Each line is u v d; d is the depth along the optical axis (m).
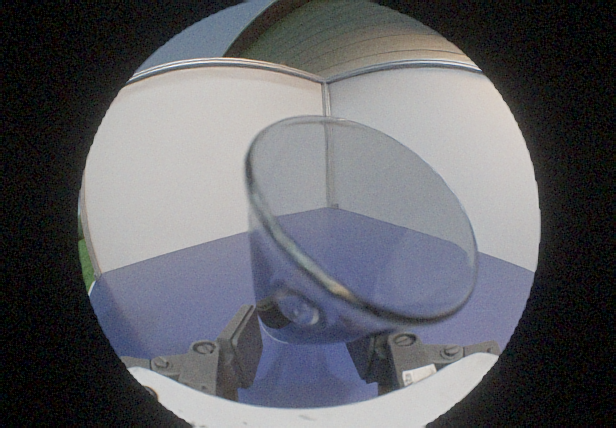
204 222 0.592
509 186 0.266
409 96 0.488
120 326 0.139
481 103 0.243
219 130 0.540
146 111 0.302
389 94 0.550
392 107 0.568
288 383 0.161
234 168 0.624
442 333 0.195
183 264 0.445
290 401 0.132
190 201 0.539
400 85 0.492
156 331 0.189
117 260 0.336
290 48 0.922
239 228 0.695
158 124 0.366
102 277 0.244
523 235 0.223
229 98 0.516
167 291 0.313
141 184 0.388
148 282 0.325
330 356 0.207
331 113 0.814
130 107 0.232
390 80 0.513
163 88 0.308
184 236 0.546
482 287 0.258
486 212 0.380
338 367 0.186
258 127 0.637
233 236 0.665
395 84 0.507
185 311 0.268
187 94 0.396
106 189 0.265
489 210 0.367
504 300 0.172
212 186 0.584
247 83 0.535
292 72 0.615
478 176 0.381
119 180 0.309
